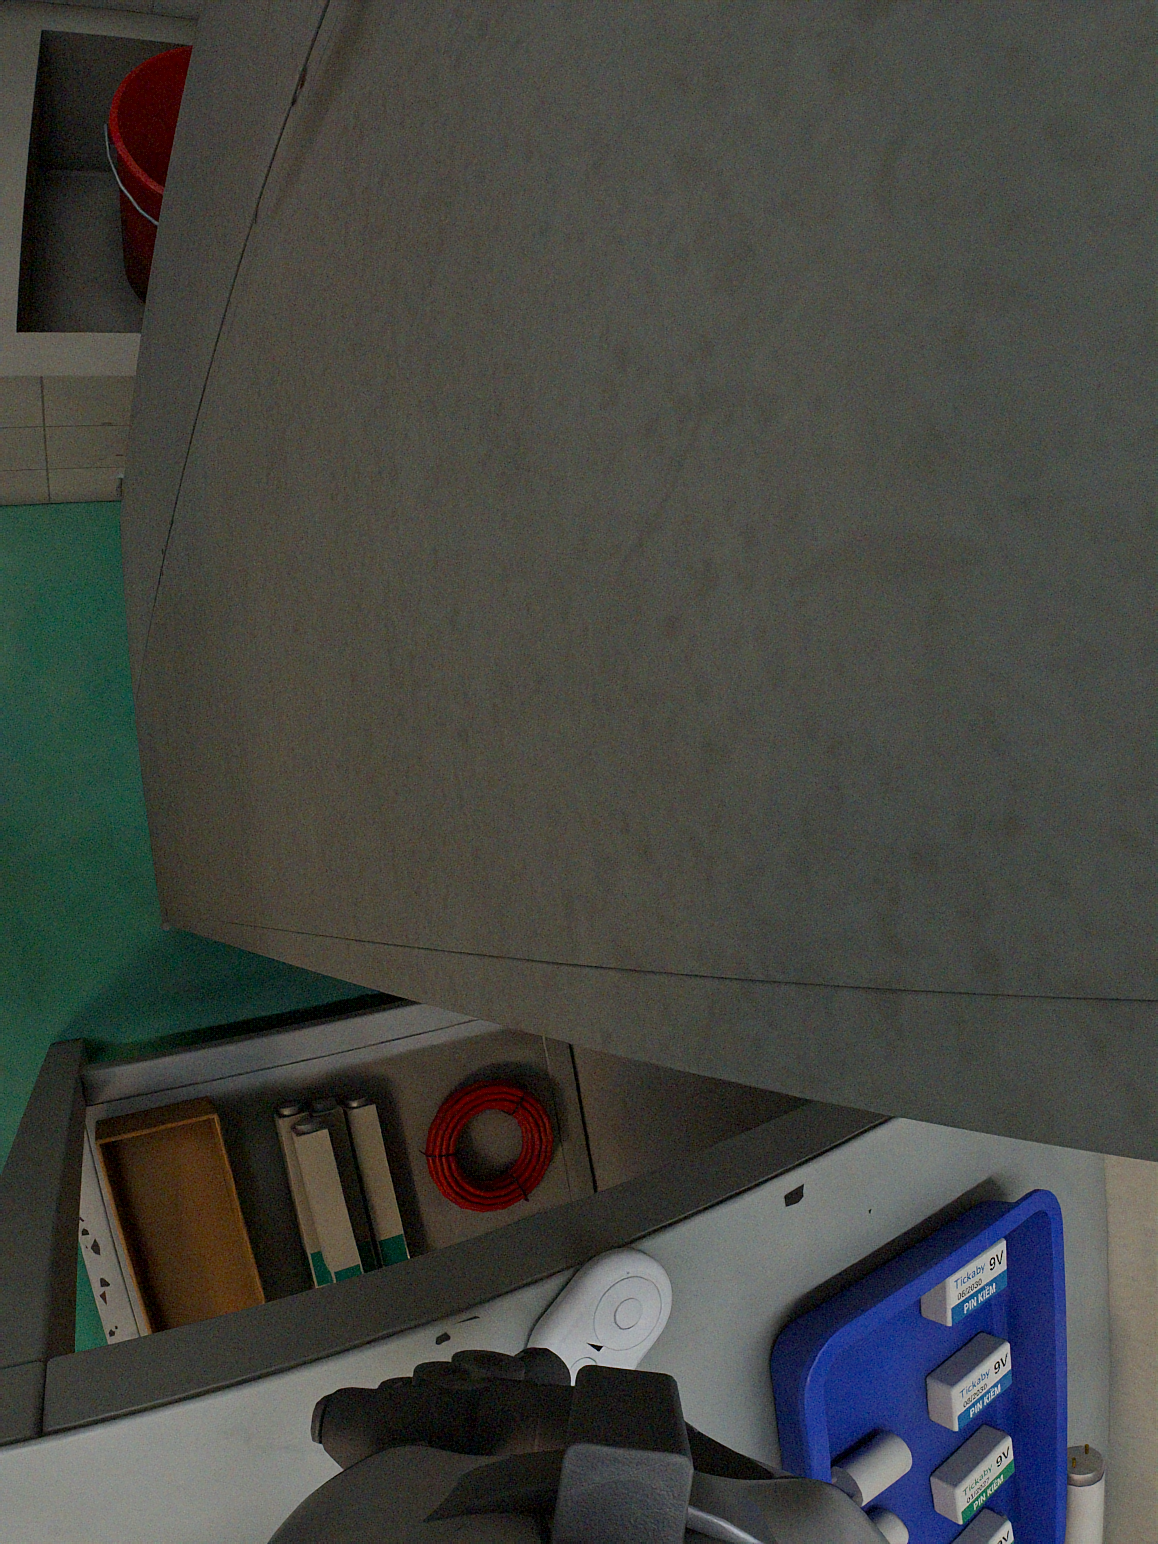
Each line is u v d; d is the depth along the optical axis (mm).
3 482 886
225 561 324
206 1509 204
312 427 203
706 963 93
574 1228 305
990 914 62
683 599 90
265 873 311
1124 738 51
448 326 133
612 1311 262
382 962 195
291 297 212
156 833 820
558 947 122
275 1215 789
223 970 1007
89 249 967
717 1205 303
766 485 78
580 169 96
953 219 56
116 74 827
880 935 71
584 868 114
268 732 279
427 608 153
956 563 61
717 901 90
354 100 160
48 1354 242
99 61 801
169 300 452
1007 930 60
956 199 55
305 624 224
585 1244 290
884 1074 72
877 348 64
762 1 66
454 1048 904
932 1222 355
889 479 65
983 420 57
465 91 118
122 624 1002
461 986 154
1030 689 57
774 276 72
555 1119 947
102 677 983
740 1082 90
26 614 947
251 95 248
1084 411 50
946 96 53
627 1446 82
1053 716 56
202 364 346
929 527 63
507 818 133
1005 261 53
